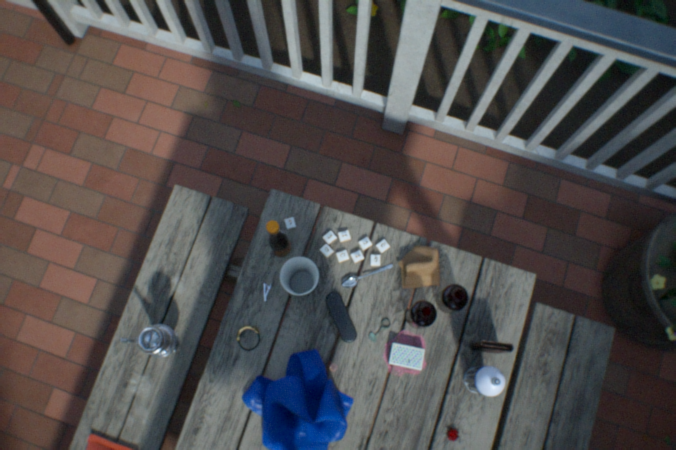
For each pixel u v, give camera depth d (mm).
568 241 2199
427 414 1345
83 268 2190
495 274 1418
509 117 1952
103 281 2178
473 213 2226
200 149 2294
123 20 2203
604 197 2237
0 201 2252
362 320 1396
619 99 1639
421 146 2289
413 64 1781
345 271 1423
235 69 2371
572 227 2211
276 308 1404
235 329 1393
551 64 1594
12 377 2100
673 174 1933
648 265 1752
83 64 2384
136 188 2262
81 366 2107
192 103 2339
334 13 2433
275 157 2283
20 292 2171
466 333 1387
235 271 1770
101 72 2374
